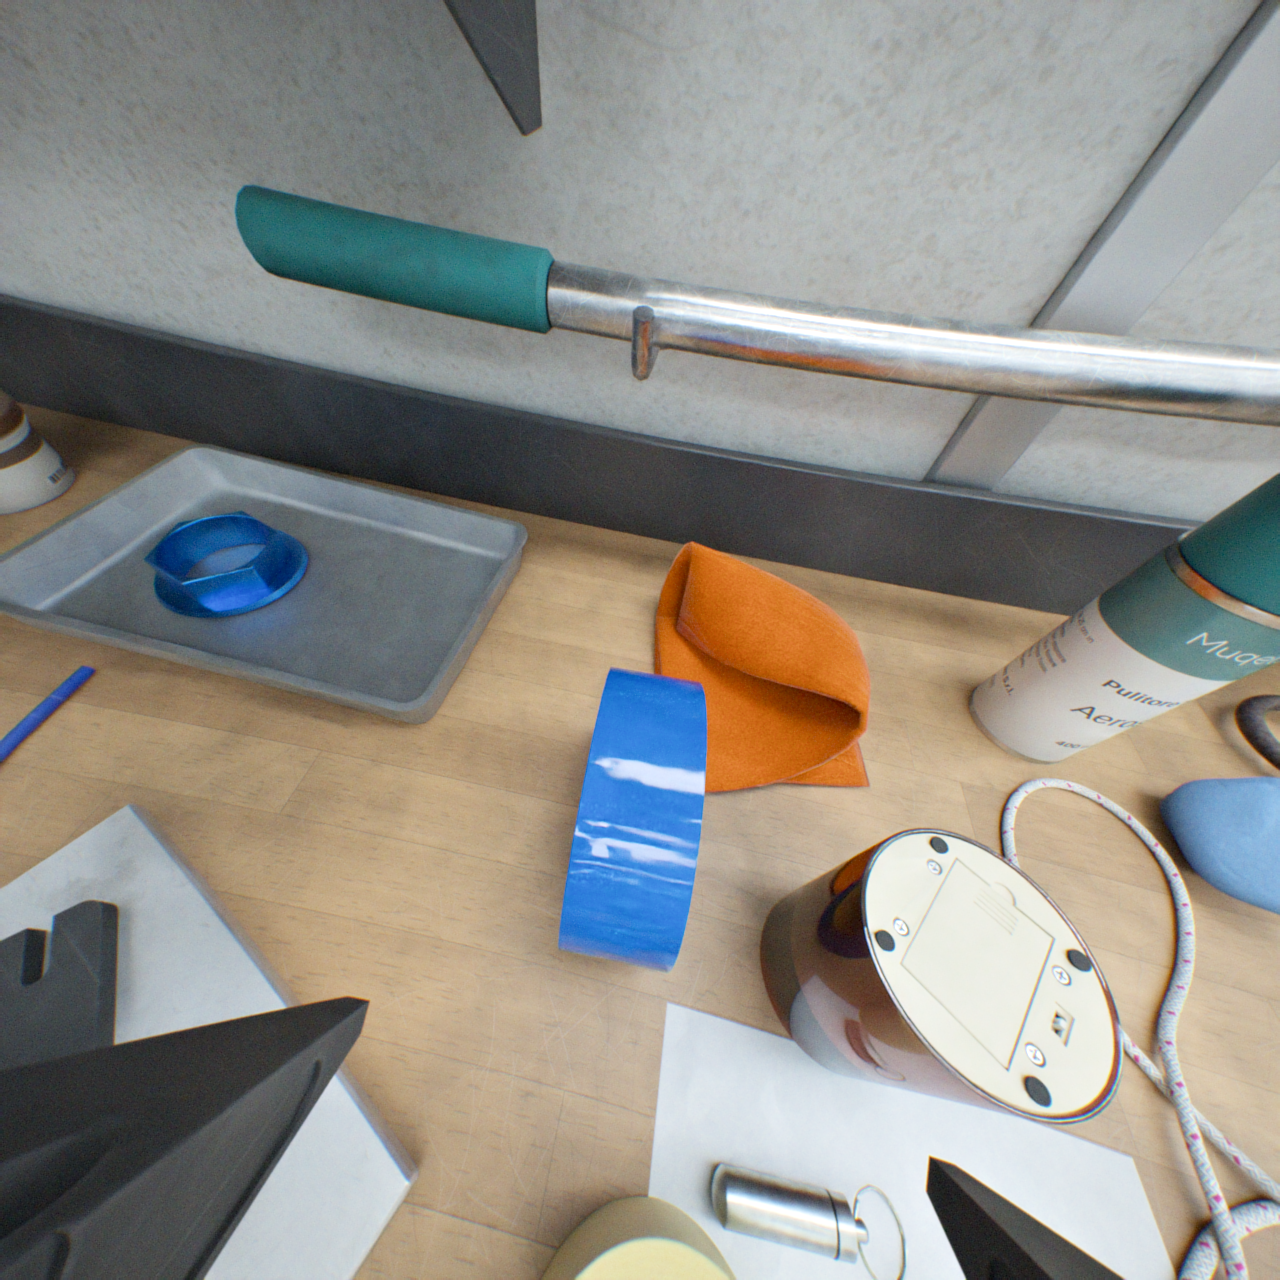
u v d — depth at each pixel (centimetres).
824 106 26.7
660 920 18.7
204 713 33.3
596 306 28.1
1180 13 23.5
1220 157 25.3
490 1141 22.5
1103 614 28.9
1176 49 24.1
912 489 38.3
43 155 36.9
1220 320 30.5
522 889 28.1
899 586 45.7
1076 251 29.1
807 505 41.0
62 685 33.1
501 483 45.9
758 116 27.4
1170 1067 25.5
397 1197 20.6
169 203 37.1
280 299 40.3
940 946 17.3
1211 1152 24.7
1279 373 25.6
